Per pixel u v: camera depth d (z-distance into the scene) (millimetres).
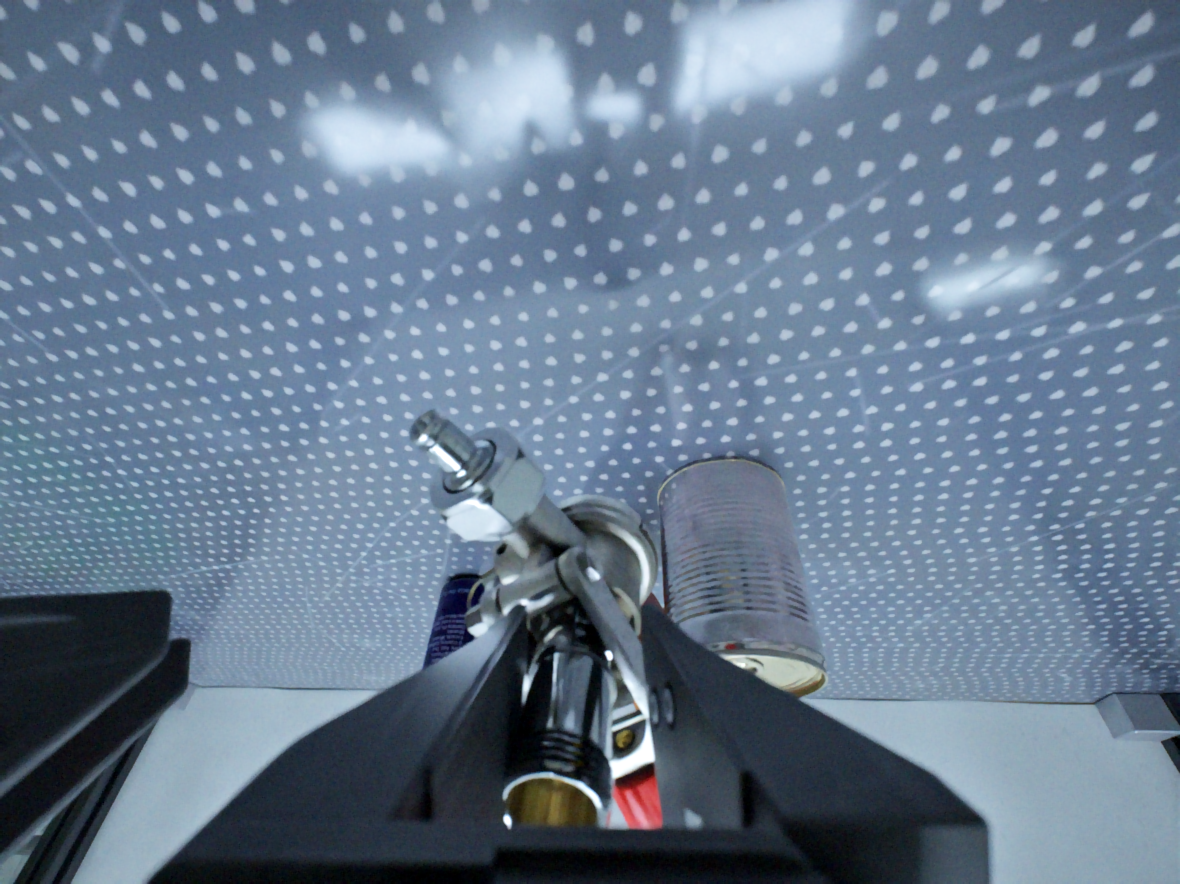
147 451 327
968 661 488
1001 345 221
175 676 116
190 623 567
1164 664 460
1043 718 554
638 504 331
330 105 170
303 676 695
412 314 232
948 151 167
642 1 145
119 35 160
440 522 366
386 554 409
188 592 499
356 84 165
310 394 276
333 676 684
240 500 363
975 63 150
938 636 450
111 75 168
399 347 247
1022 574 362
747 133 168
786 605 235
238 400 284
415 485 334
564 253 204
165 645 90
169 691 114
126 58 164
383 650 588
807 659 223
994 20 142
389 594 468
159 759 726
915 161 170
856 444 274
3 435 325
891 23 144
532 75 160
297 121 175
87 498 377
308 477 336
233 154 185
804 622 234
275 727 723
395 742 64
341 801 53
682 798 85
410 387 267
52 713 78
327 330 242
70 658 82
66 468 349
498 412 276
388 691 78
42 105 177
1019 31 144
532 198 189
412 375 260
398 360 253
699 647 96
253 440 310
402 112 170
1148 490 285
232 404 287
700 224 191
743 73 156
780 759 60
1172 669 467
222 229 207
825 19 145
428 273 215
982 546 339
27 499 385
